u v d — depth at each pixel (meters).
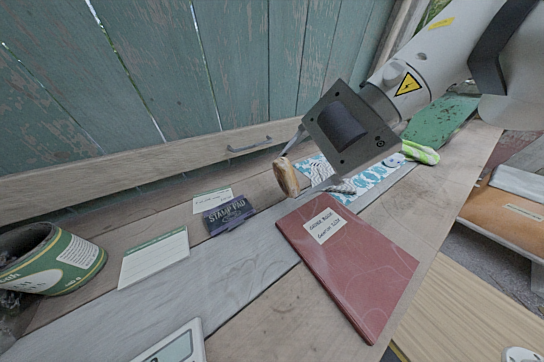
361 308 0.202
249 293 0.227
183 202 0.378
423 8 0.470
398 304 0.218
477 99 0.499
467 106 0.512
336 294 0.215
